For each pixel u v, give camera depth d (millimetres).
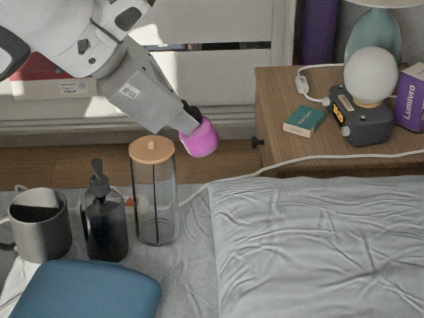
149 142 1015
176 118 880
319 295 830
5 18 714
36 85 2424
